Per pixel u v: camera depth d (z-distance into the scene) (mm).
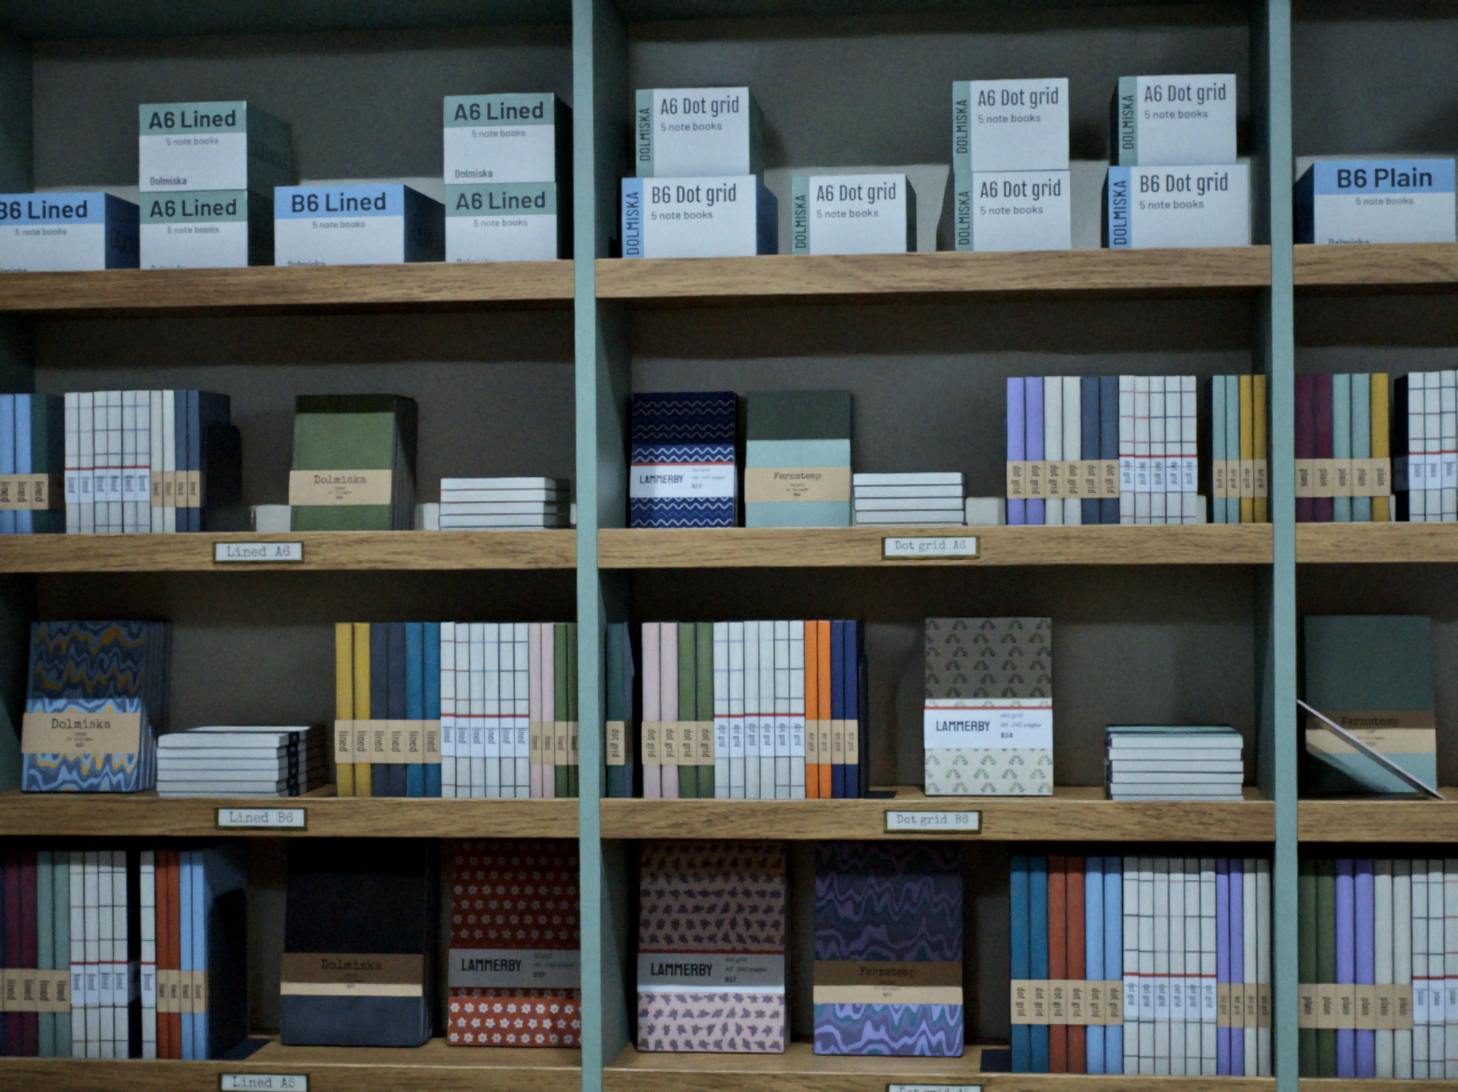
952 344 2709
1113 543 2467
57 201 2609
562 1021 2670
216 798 2569
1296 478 2474
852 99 2720
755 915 2652
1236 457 2481
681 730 2542
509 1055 2634
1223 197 2478
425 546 2543
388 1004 2681
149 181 2611
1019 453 2505
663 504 2667
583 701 2526
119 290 2577
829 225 2535
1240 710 2677
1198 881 2487
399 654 2574
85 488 2610
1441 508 2462
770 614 2733
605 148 2592
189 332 2803
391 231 2567
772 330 2731
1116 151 2542
